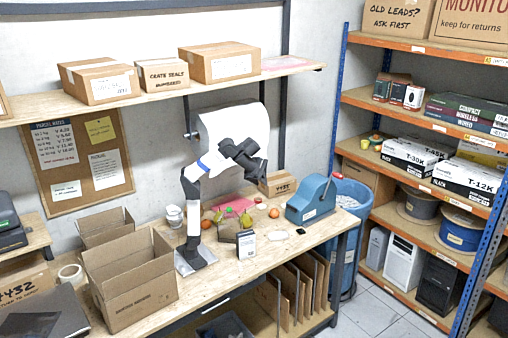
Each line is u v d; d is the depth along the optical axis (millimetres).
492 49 1876
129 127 1874
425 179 2349
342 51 2496
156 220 2149
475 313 2589
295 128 2560
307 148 2712
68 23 1564
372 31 2365
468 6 1909
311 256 2295
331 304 2508
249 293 2643
